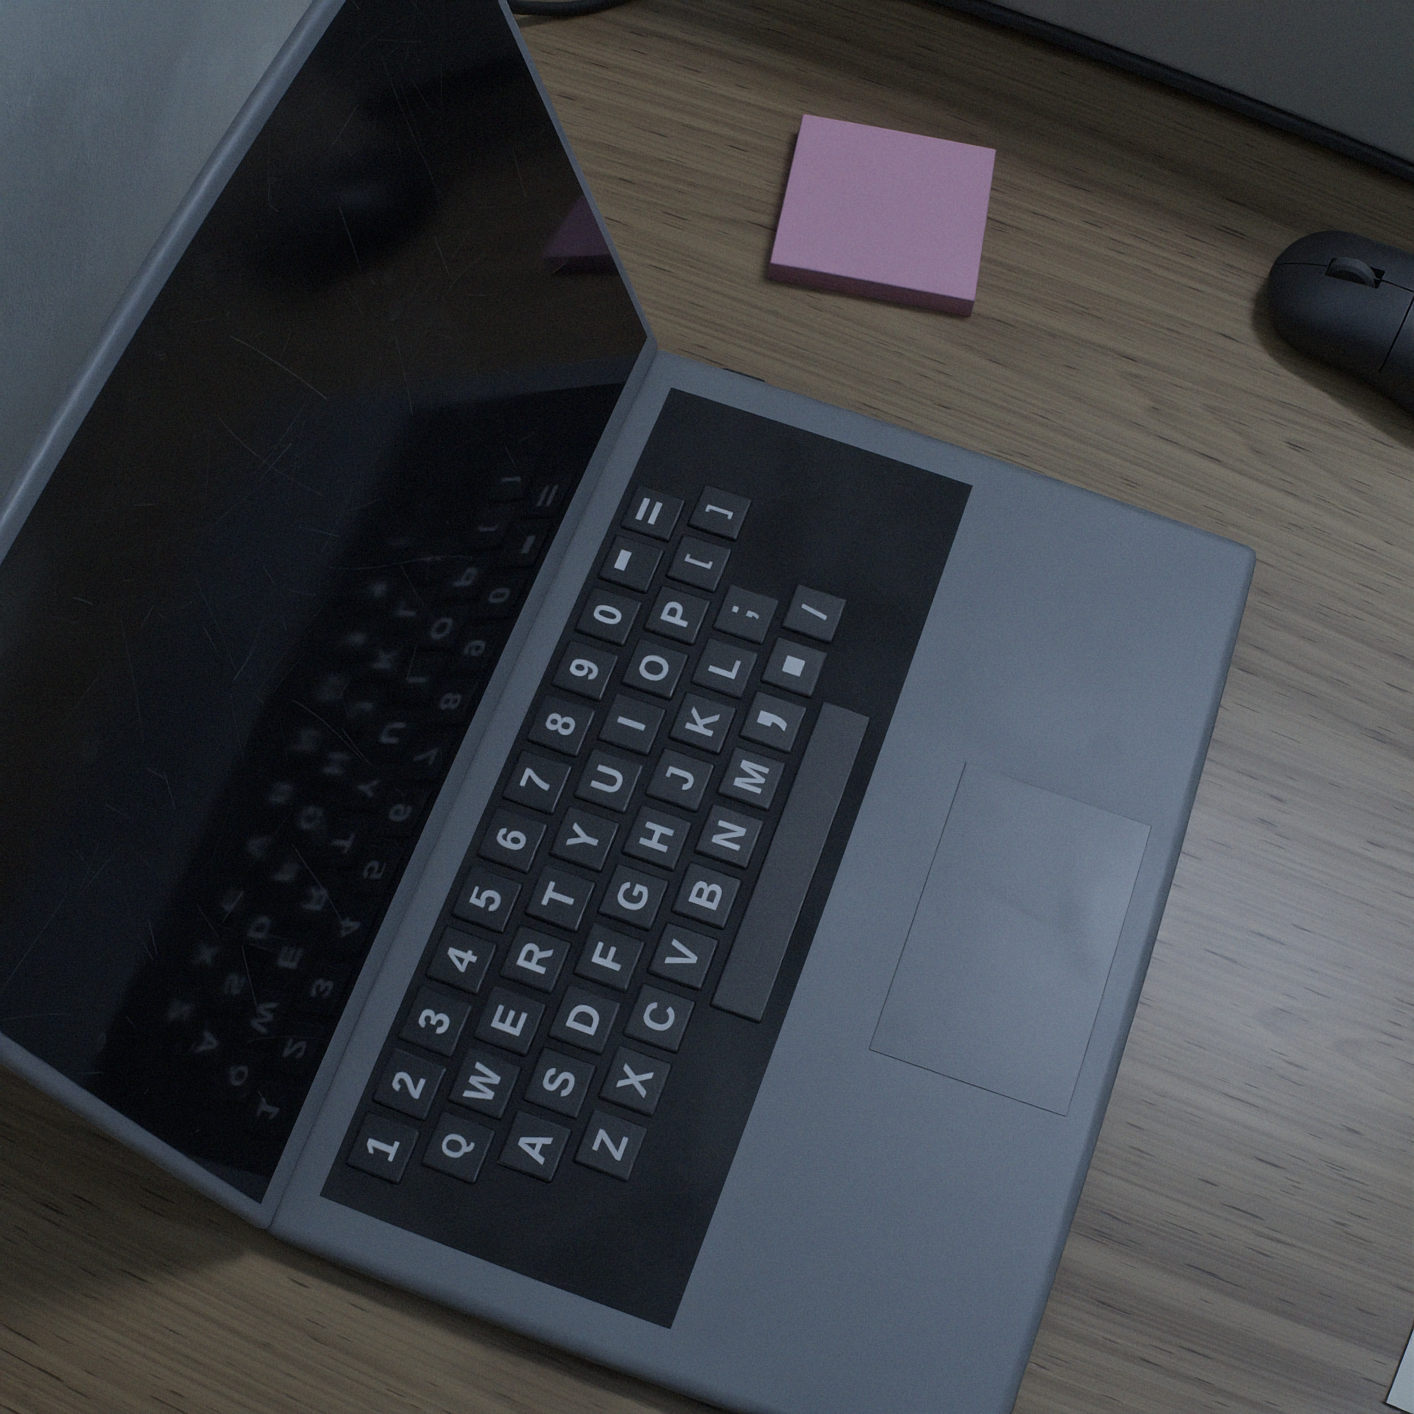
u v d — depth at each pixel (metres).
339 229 0.503
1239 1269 0.582
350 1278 0.572
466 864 0.610
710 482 0.668
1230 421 0.706
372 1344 0.565
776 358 0.709
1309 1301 0.578
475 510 0.595
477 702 0.618
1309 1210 0.590
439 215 0.545
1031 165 0.751
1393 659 0.669
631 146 0.747
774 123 0.755
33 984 0.448
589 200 0.623
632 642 0.642
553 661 0.639
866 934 0.605
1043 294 0.725
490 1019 0.589
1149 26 0.740
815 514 0.664
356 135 0.500
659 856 0.612
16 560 0.418
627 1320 0.555
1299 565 0.682
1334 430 0.707
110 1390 0.555
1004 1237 0.569
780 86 0.763
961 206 0.728
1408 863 0.638
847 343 0.712
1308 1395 0.566
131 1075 0.488
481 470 0.594
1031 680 0.642
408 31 0.511
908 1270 0.564
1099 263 0.733
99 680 0.451
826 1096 0.584
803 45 0.773
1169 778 0.630
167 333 0.449
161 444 0.456
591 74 0.762
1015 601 0.654
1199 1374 0.568
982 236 0.723
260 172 0.468
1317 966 0.622
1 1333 0.560
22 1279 0.567
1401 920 0.630
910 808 0.623
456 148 0.545
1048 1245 0.568
